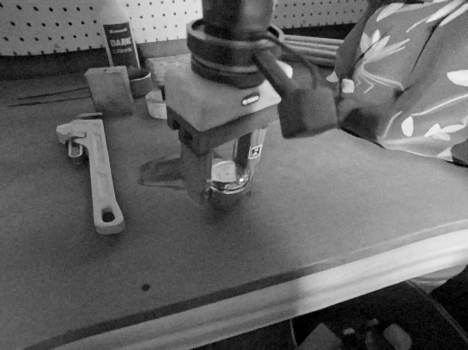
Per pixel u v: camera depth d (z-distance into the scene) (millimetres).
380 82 351
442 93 300
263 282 246
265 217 295
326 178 342
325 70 632
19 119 495
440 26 290
